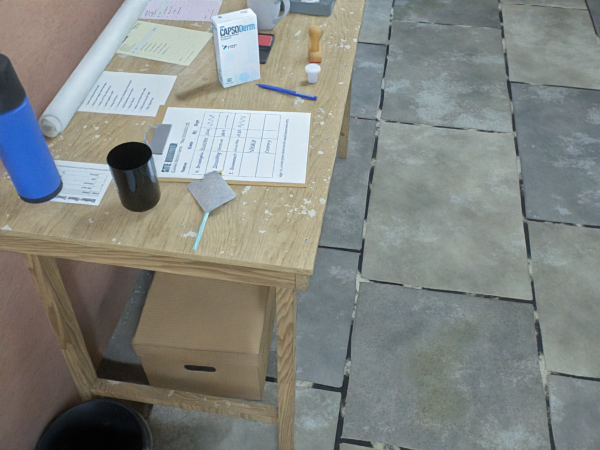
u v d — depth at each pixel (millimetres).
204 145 1158
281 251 984
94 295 1642
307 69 1284
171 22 1487
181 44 1415
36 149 984
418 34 2985
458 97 2626
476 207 2167
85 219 1031
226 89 1294
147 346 1484
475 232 2084
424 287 1929
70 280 1497
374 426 1607
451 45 2916
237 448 1565
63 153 1149
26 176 1004
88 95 1275
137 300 1885
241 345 1480
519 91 2657
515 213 2147
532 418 1624
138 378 1702
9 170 1000
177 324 1520
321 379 1701
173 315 1539
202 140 1168
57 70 1321
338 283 1932
